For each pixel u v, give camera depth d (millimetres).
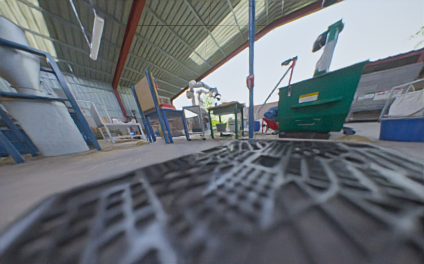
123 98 7351
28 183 509
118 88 7080
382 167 272
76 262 121
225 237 125
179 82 8134
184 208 176
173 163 437
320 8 3767
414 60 3493
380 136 894
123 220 253
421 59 3061
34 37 3617
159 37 4413
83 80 5783
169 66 6204
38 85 1148
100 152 1259
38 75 1144
